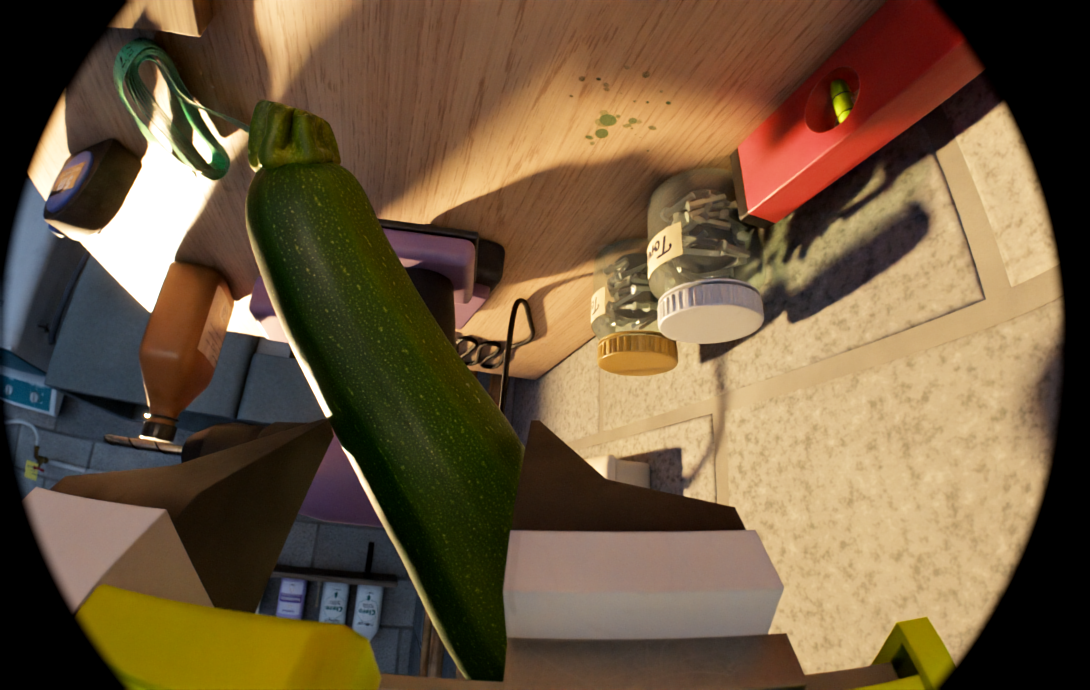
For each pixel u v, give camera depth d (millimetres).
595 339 595
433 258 284
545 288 471
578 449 590
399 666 1822
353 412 113
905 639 56
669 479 393
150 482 84
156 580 68
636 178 311
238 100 261
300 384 1448
